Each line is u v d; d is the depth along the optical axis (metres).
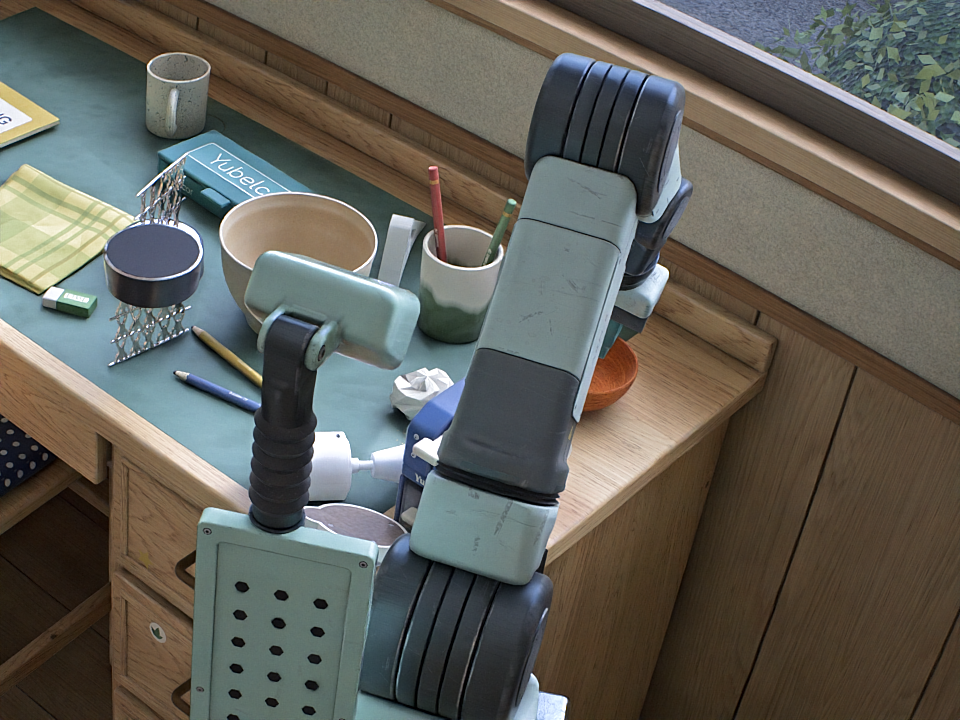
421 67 2.045
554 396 1.200
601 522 1.809
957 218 1.695
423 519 1.210
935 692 1.981
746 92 1.815
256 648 1.141
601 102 1.197
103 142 2.099
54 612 2.544
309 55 2.144
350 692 1.148
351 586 1.086
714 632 2.169
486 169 2.053
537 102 1.206
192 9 2.236
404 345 1.050
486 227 2.058
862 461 1.900
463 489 1.200
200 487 1.675
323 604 1.104
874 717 2.061
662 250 1.939
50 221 1.952
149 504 1.771
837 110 1.753
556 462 1.206
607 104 1.196
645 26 1.856
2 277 1.873
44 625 2.522
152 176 2.054
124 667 1.957
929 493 1.860
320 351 0.992
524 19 1.901
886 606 1.971
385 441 1.750
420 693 1.217
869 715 2.064
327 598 1.101
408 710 1.246
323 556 1.074
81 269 1.900
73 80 2.204
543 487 1.201
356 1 2.059
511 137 2.009
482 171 2.058
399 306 1.012
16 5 2.348
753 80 1.802
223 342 1.835
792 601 2.062
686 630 2.199
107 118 2.142
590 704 2.100
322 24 2.112
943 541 1.876
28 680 2.442
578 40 1.868
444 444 1.216
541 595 1.213
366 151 2.140
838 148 1.763
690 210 1.896
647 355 1.912
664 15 1.834
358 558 1.070
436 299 1.847
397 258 1.926
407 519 1.604
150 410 1.740
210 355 1.816
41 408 1.822
